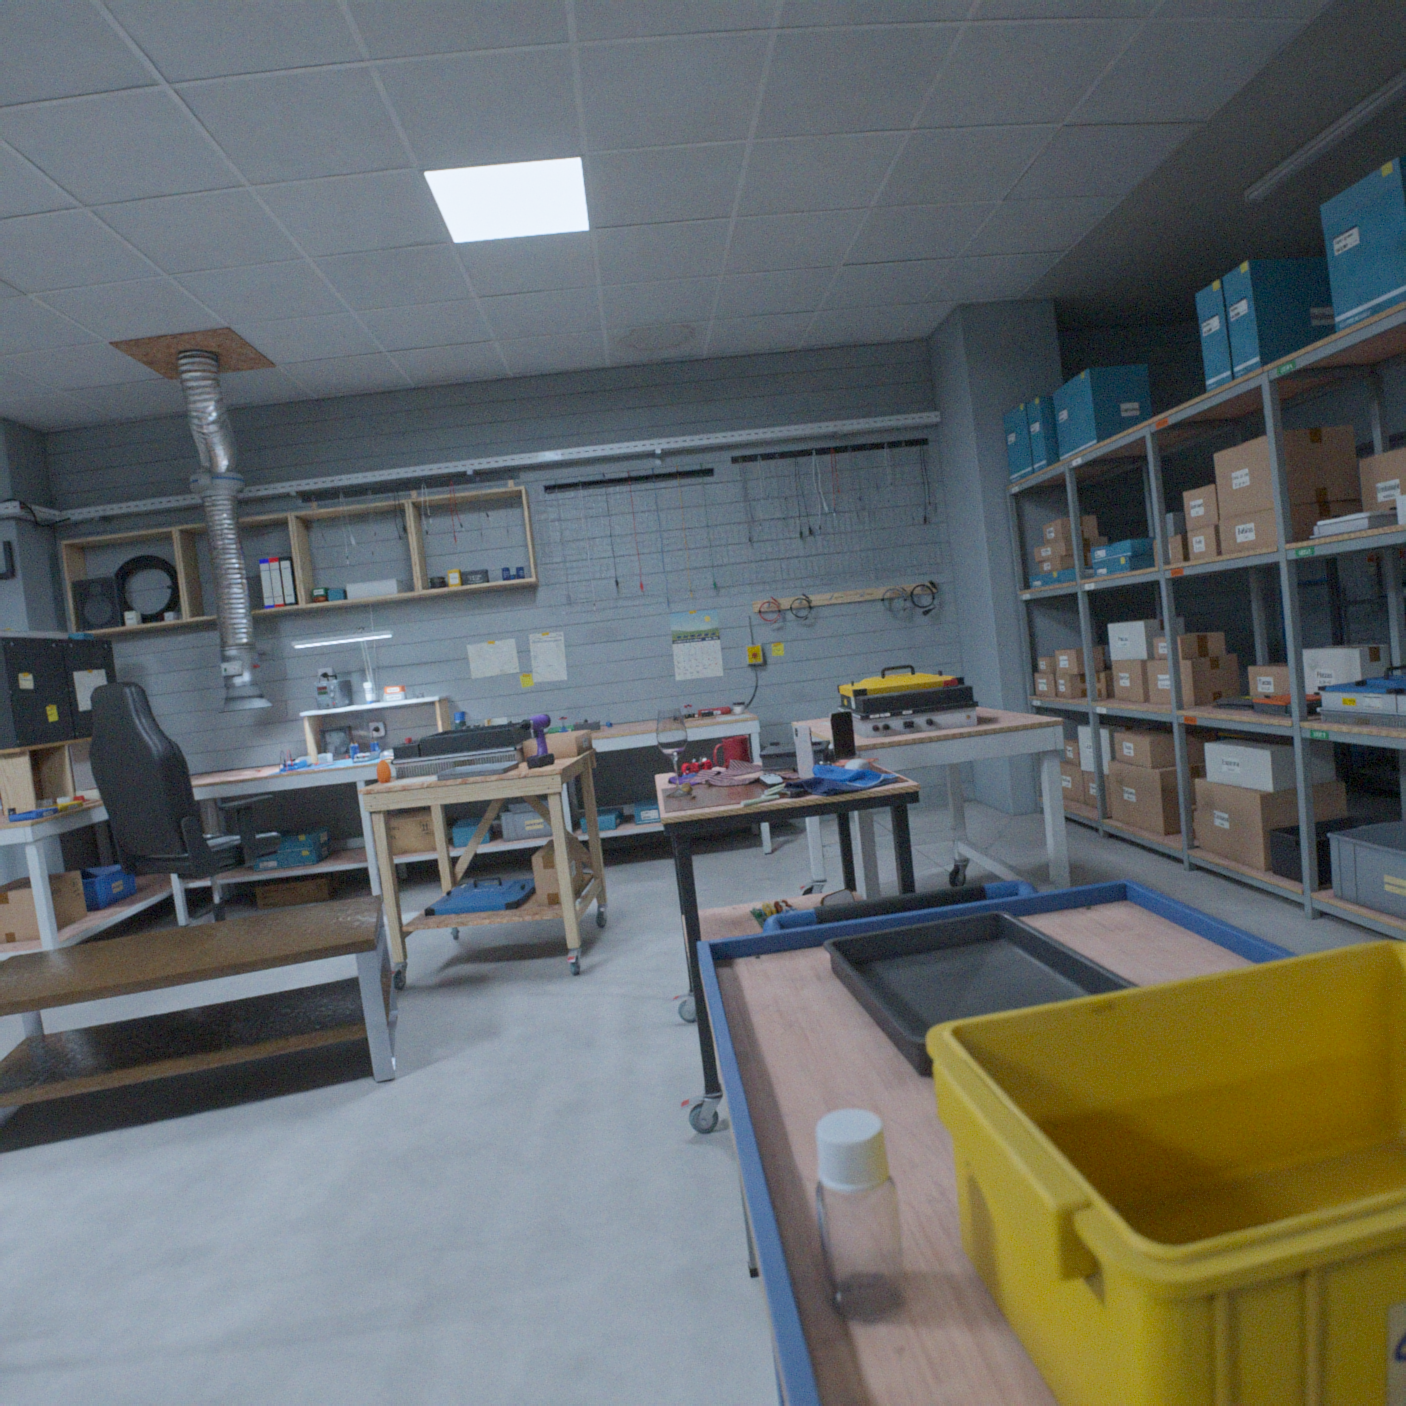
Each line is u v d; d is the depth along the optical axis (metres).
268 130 2.793
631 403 5.641
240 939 2.794
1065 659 4.829
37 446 5.309
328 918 2.949
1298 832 3.323
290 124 2.779
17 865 5.119
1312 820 3.050
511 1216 1.929
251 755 5.564
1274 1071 0.470
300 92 2.630
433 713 5.636
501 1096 2.508
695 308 4.812
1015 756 5.302
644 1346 1.504
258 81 2.551
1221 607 5.986
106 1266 1.853
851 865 2.875
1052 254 4.557
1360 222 2.502
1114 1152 0.461
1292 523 3.075
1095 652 4.749
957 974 0.814
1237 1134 0.469
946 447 5.665
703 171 3.409
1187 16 2.700
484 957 3.798
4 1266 1.869
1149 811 4.162
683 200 3.619
